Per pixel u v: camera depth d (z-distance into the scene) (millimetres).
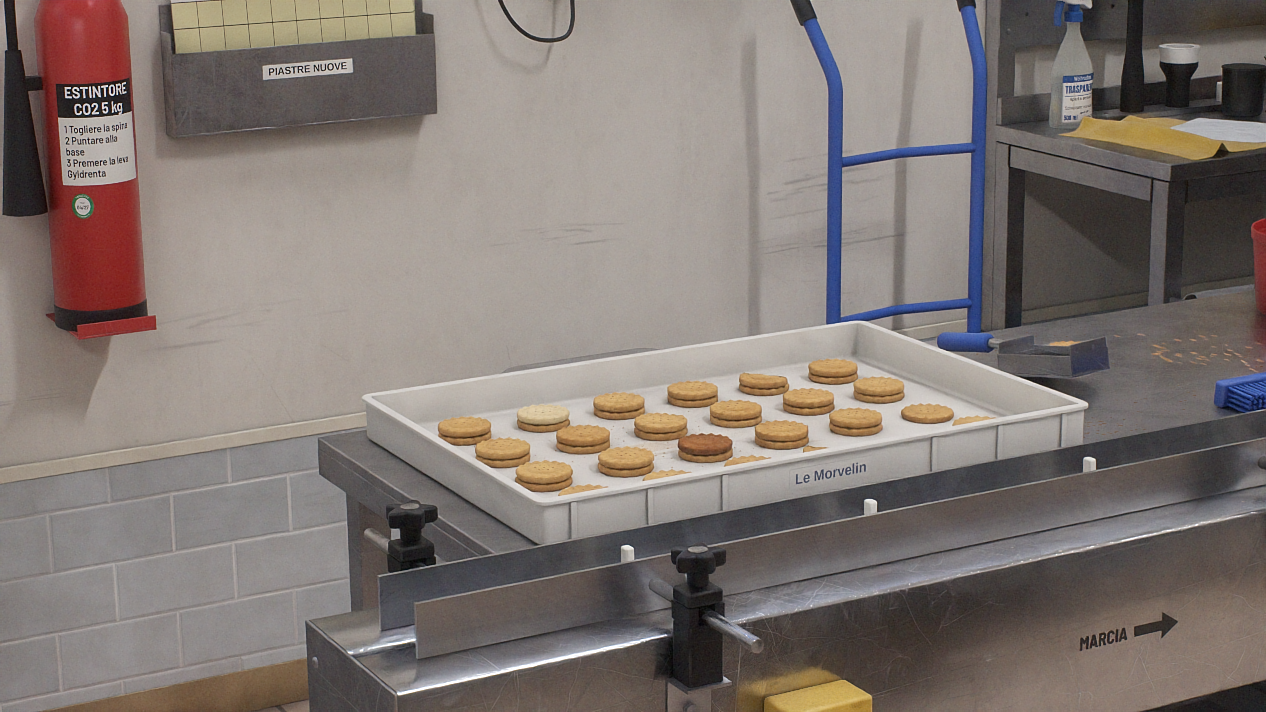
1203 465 2272
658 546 2087
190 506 3995
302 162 3967
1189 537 2210
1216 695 2496
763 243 4429
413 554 2043
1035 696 2162
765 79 4356
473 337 4186
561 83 4162
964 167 4609
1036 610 2141
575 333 4281
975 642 2115
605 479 2341
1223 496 2284
